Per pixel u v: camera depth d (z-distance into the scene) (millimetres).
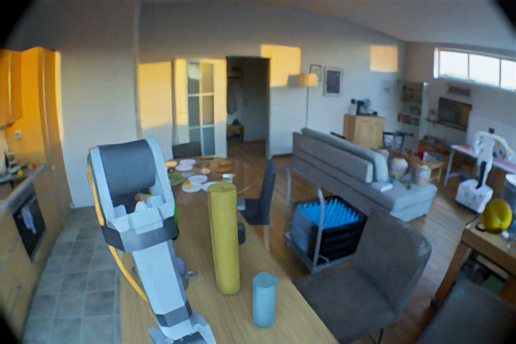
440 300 1564
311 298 1071
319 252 2037
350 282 1154
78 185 3057
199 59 3991
